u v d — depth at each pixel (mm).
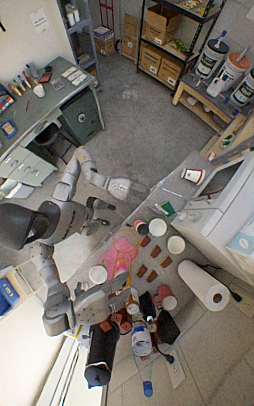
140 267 580
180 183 647
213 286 363
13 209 245
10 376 638
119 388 392
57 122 1610
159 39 1245
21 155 992
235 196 371
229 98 1333
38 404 607
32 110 890
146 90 1799
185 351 374
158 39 1252
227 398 223
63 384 743
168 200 634
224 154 600
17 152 941
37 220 347
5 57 711
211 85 1230
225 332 336
